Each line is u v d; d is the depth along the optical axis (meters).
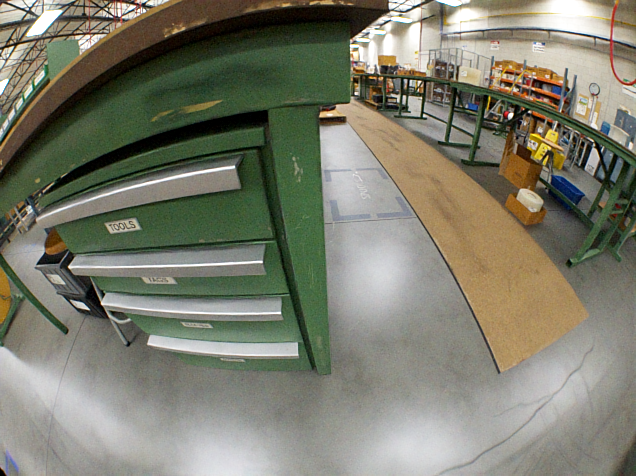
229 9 0.085
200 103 0.151
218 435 0.473
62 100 0.080
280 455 0.445
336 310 0.870
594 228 0.715
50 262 0.568
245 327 0.434
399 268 1.027
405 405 0.560
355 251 1.127
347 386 0.631
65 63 0.236
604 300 0.628
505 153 1.767
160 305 0.338
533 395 0.455
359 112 4.292
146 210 0.232
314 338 0.446
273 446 0.468
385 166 1.943
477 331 0.730
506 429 0.399
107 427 0.355
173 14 0.076
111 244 0.260
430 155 2.218
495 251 1.063
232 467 0.392
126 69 0.110
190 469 0.352
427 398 0.566
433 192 1.573
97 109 0.124
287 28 0.122
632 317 0.429
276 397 0.601
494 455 0.340
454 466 0.357
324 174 1.838
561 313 0.678
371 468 0.406
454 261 1.031
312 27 0.123
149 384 0.563
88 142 0.141
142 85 0.126
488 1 3.617
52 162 0.135
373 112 4.328
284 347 0.485
